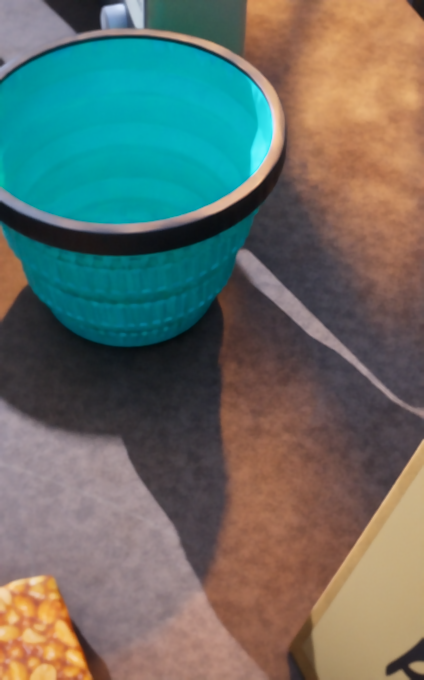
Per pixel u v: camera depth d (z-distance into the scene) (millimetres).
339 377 431
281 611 364
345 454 408
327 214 489
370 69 560
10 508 381
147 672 345
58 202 453
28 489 387
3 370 420
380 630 315
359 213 491
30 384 417
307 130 525
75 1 581
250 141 427
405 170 512
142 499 388
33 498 384
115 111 448
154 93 445
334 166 510
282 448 408
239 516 387
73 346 431
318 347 440
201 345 436
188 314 420
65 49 427
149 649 351
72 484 390
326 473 402
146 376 424
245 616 362
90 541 375
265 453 406
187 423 412
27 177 433
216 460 402
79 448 400
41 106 431
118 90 443
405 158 517
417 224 490
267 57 560
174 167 459
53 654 331
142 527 381
